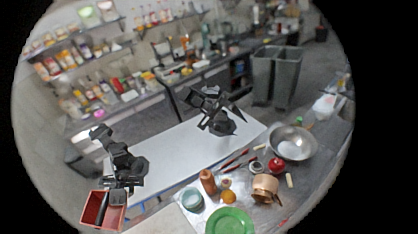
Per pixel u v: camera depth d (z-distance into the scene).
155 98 1.696
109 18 1.455
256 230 0.490
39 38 1.310
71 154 1.643
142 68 2.052
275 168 0.610
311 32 3.762
